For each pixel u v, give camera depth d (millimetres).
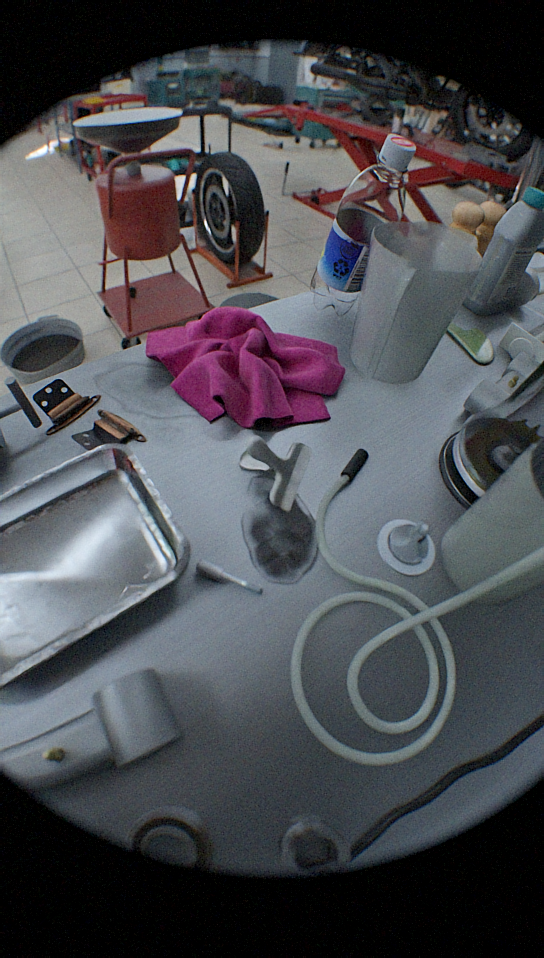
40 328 1743
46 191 3242
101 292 1830
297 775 206
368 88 2227
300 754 213
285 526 307
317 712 229
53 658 232
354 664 248
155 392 389
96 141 1118
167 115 1293
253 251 2120
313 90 4202
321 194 3097
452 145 2401
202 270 2331
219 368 360
